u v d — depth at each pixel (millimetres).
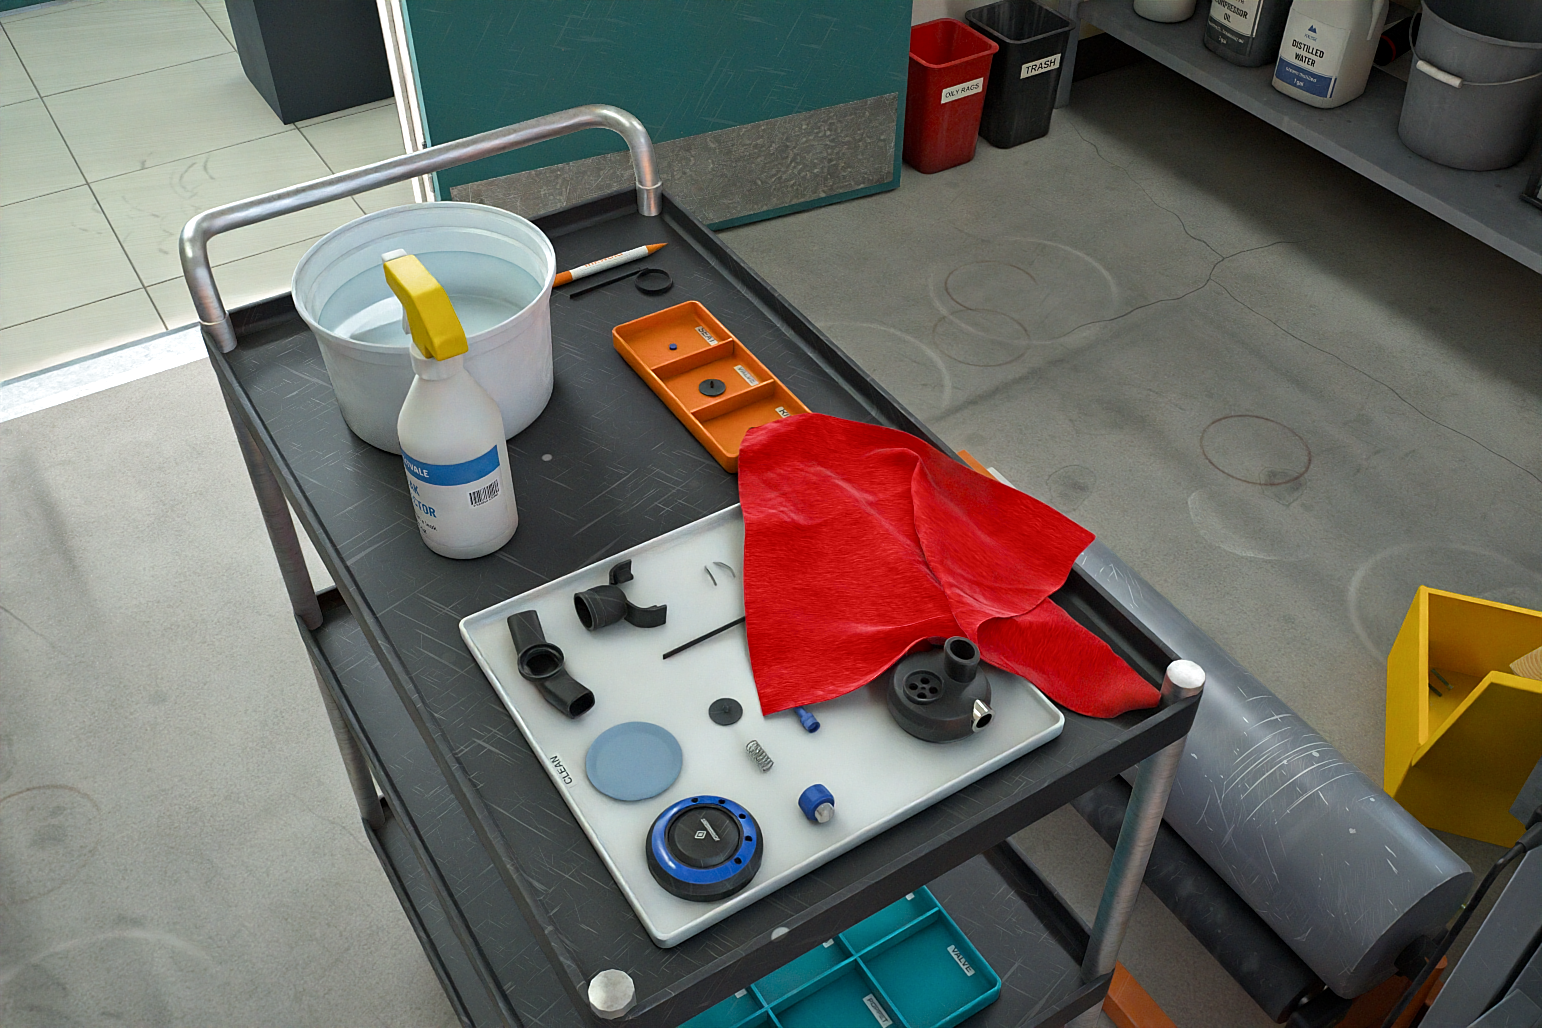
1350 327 2715
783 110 2820
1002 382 2589
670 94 2694
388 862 1653
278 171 3118
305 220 2975
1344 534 2305
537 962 1202
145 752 1981
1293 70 2816
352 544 1064
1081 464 2426
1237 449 2456
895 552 1037
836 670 970
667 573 1038
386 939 1774
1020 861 1256
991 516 1076
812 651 980
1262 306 2764
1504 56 2478
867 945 1210
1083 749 929
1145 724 916
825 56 2782
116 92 3381
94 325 2705
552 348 1240
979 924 1229
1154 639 969
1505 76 2502
